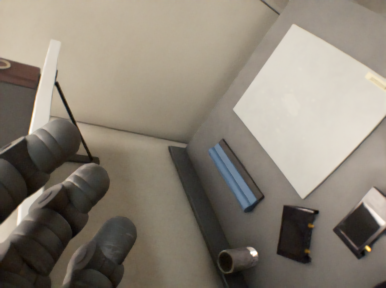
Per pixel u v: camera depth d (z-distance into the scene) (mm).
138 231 508
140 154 699
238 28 613
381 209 320
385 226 311
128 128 732
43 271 75
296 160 476
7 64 310
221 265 501
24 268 69
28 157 78
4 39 444
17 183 71
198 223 606
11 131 353
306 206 449
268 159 542
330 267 385
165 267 475
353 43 413
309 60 482
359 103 388
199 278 494
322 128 441
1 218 65
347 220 361
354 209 354
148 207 572
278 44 565
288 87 518
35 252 74
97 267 94
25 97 326
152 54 592
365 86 382
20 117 344
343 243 377
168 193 642
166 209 596
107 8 480
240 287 506
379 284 304
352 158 393
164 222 563
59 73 543
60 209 92
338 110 419
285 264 458
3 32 434
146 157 703
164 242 521
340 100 418
